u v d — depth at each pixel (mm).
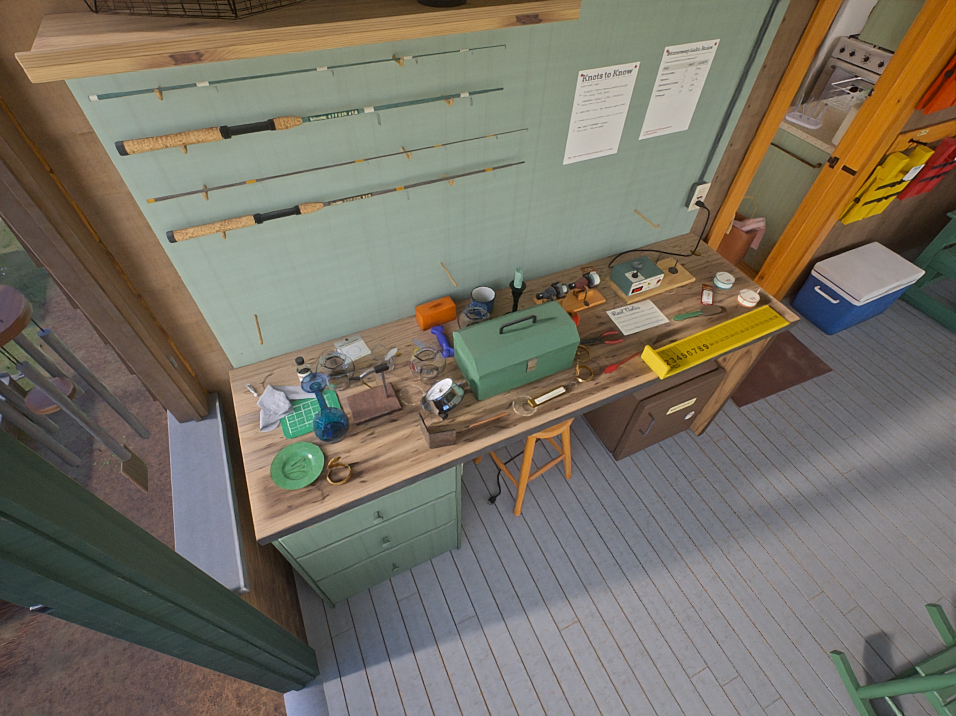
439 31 880
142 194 1087
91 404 2519
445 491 1528
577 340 1510
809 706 1754
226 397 1680
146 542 835
